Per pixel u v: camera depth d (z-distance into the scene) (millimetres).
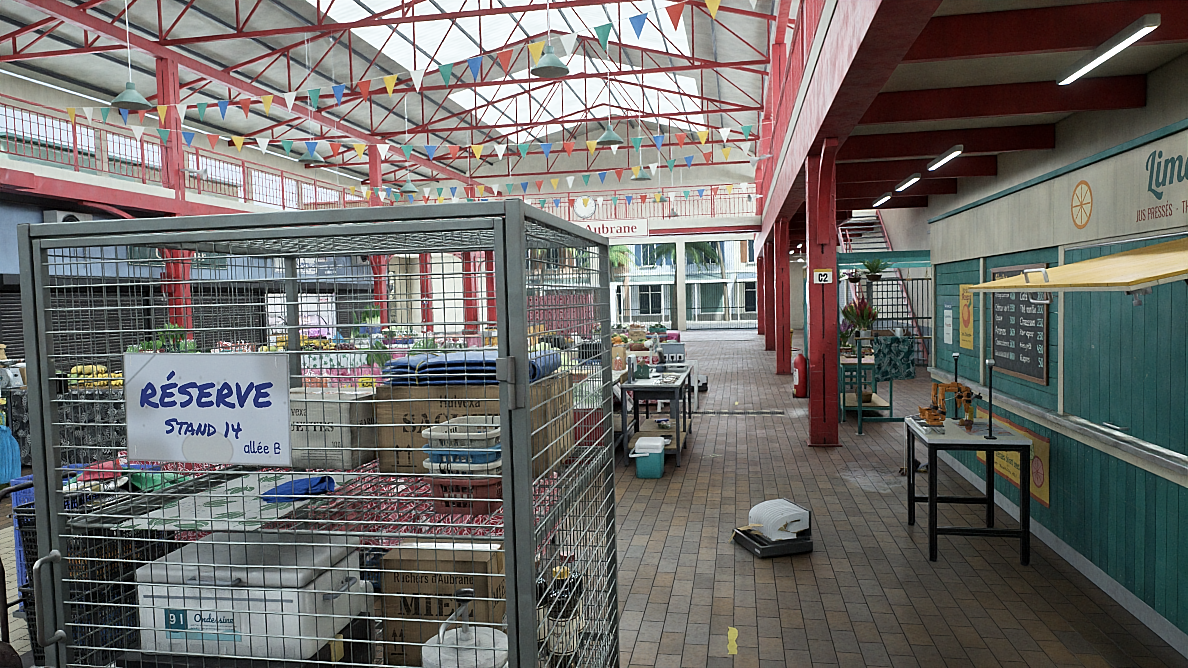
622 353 9230
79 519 1547
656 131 37511
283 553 1658
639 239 37954
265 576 1543
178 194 16352
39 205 14212
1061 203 4846
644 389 7859
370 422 2023
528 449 1311
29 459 8631
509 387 1291
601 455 2002
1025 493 4804
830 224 8576
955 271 7369
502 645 1701
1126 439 4128
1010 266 5820
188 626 1572
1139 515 3983
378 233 1335
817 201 8587
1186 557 3567
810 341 8685
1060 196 4859
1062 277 2744
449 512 1507
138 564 3536
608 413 2139
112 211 14729
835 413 8681
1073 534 4782
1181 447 3599
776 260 16479
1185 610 3583
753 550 5167
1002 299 6029
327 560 1632
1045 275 2684
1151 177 3789
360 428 1975
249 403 1393
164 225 1406
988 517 5581
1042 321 5242
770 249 22901
